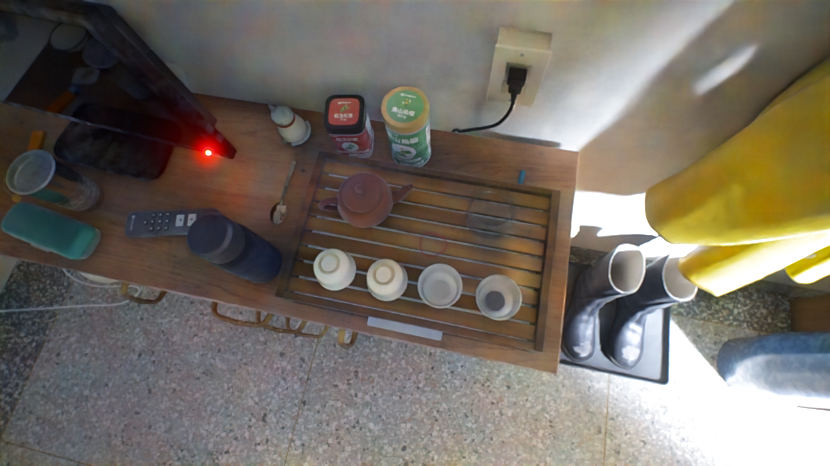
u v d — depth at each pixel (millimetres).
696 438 1282
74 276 1562
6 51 582
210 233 575
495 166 789
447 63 667
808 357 1011
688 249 1207
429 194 714
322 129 836
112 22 476
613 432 1300
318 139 829
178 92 595
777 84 570
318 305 663
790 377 1059
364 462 1313
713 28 508
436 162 799
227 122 854
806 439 1264
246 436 1356
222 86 880
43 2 457
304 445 1338
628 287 1148
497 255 674
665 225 744
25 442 1388
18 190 700
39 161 731
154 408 1399
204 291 745
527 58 568
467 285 662
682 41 535
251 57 761
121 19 528
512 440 1308
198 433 1367
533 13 542
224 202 798
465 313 648
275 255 722
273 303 731
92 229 764
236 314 1483
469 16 568
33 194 695
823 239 586
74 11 450
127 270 766
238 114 859
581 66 613
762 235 609
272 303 731
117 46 488
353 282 674
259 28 681
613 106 683
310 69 758
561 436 1304
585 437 1300
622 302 1345
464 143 808
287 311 725
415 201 712
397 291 641
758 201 583
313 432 1348
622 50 569
